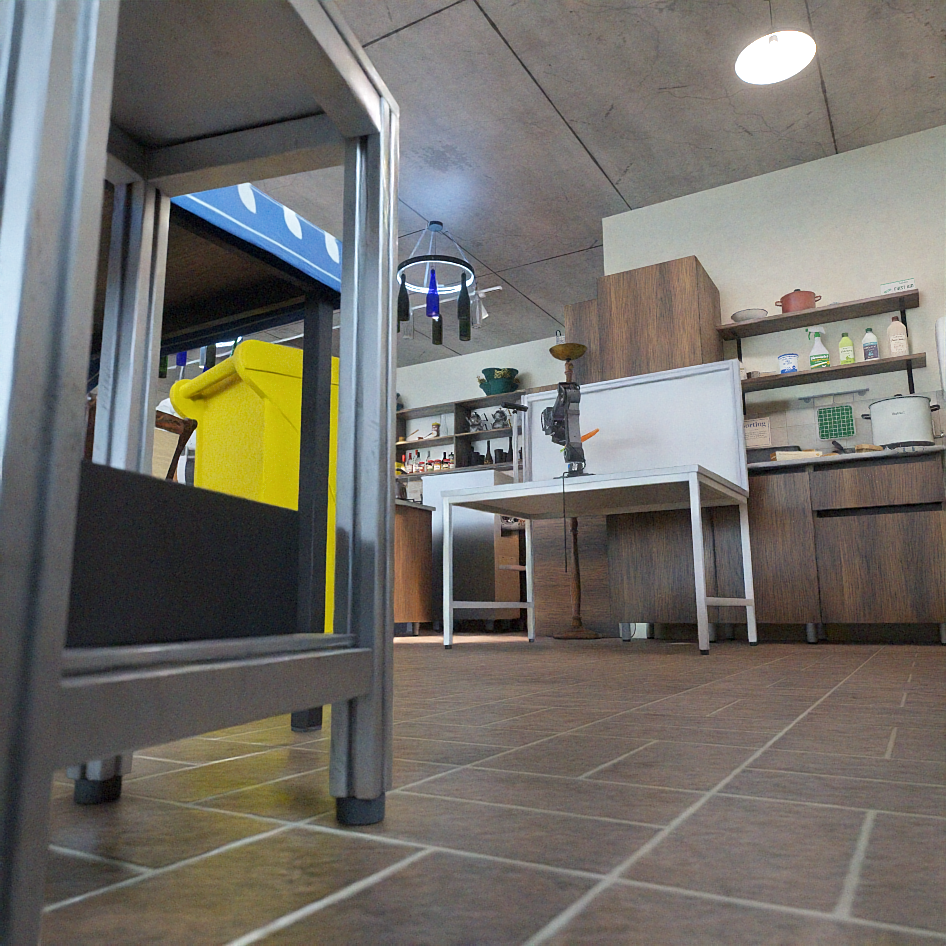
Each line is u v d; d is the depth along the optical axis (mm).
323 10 624
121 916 437
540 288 6405
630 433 4119
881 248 4344
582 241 5596
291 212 1130
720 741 1000
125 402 756
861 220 4421
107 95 377
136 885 486
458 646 3788
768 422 4497
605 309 4491
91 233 361
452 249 5703
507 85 3929
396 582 5159
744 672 2090
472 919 428
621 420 4158
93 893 473
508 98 4029
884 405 3882
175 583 483
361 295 706
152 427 784
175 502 488
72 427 343
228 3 616
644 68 3814
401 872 507
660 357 4276
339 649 616
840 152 4529
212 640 524
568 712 1297
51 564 328
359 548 663
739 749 942
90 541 419
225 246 1084
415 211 5158
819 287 4482
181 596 488
